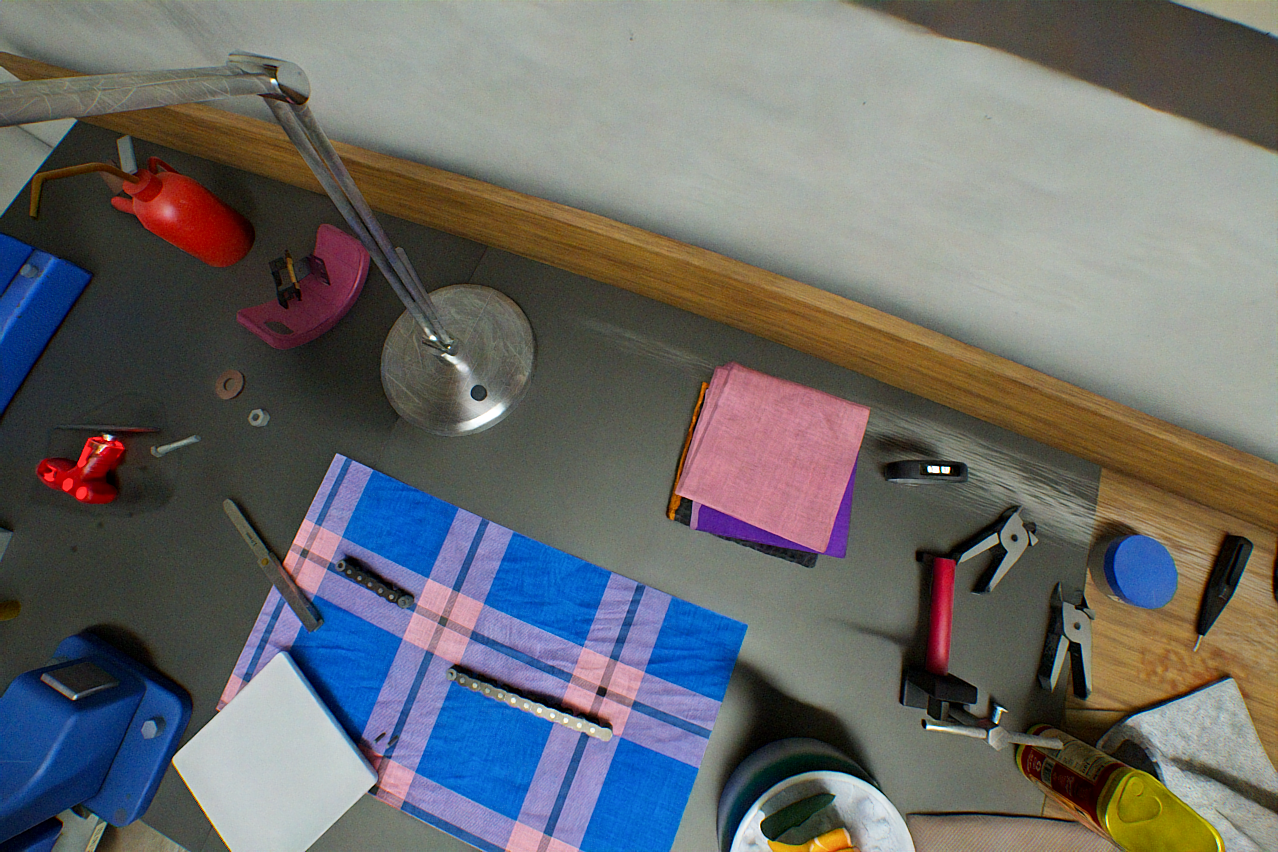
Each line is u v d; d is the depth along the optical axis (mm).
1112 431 343
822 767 304
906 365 380
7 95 106
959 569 386
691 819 342
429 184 384
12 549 393
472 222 426
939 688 321
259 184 491
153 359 440
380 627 376
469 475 409
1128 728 346
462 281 456
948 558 377
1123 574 358
